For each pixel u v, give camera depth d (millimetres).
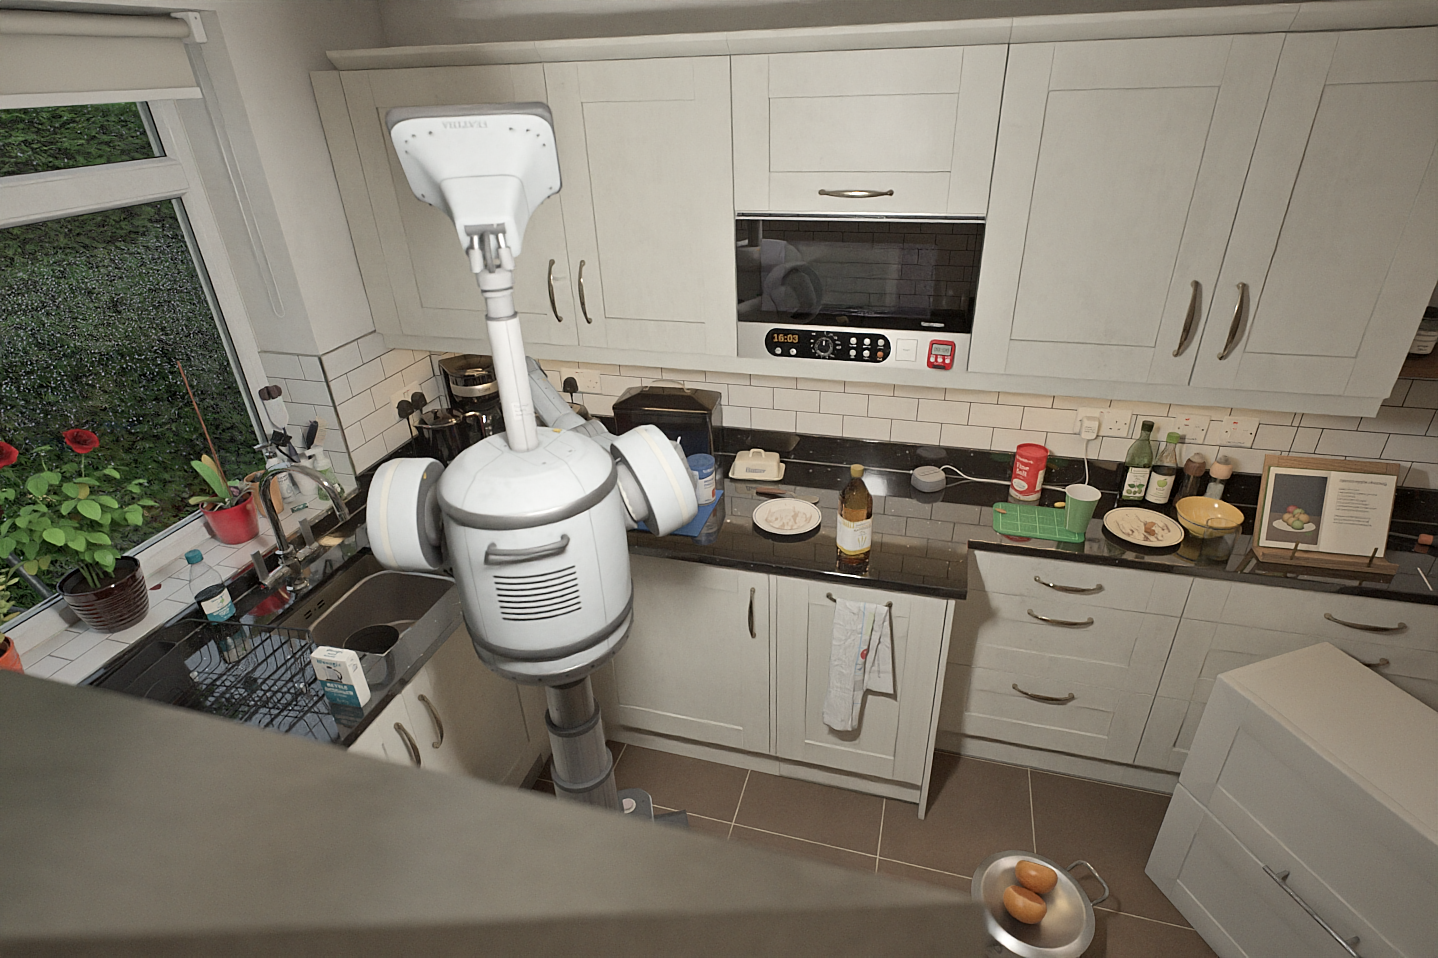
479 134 1133
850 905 324
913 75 1647
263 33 1903
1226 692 1814
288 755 416
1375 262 1581
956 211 1750
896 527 2180
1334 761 1595
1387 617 1914
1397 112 1460
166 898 252
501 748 2232
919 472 2372
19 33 1472
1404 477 2076
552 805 396
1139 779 2430
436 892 283
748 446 2591
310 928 247
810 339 1990
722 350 2076
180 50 1789
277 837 311
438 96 1963
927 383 1982
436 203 1230
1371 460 2079
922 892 349
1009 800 2423
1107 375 1827
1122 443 2245
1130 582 2063
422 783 401
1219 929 1961
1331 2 1386
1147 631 2119
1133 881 2173
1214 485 2173
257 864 285
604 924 281
